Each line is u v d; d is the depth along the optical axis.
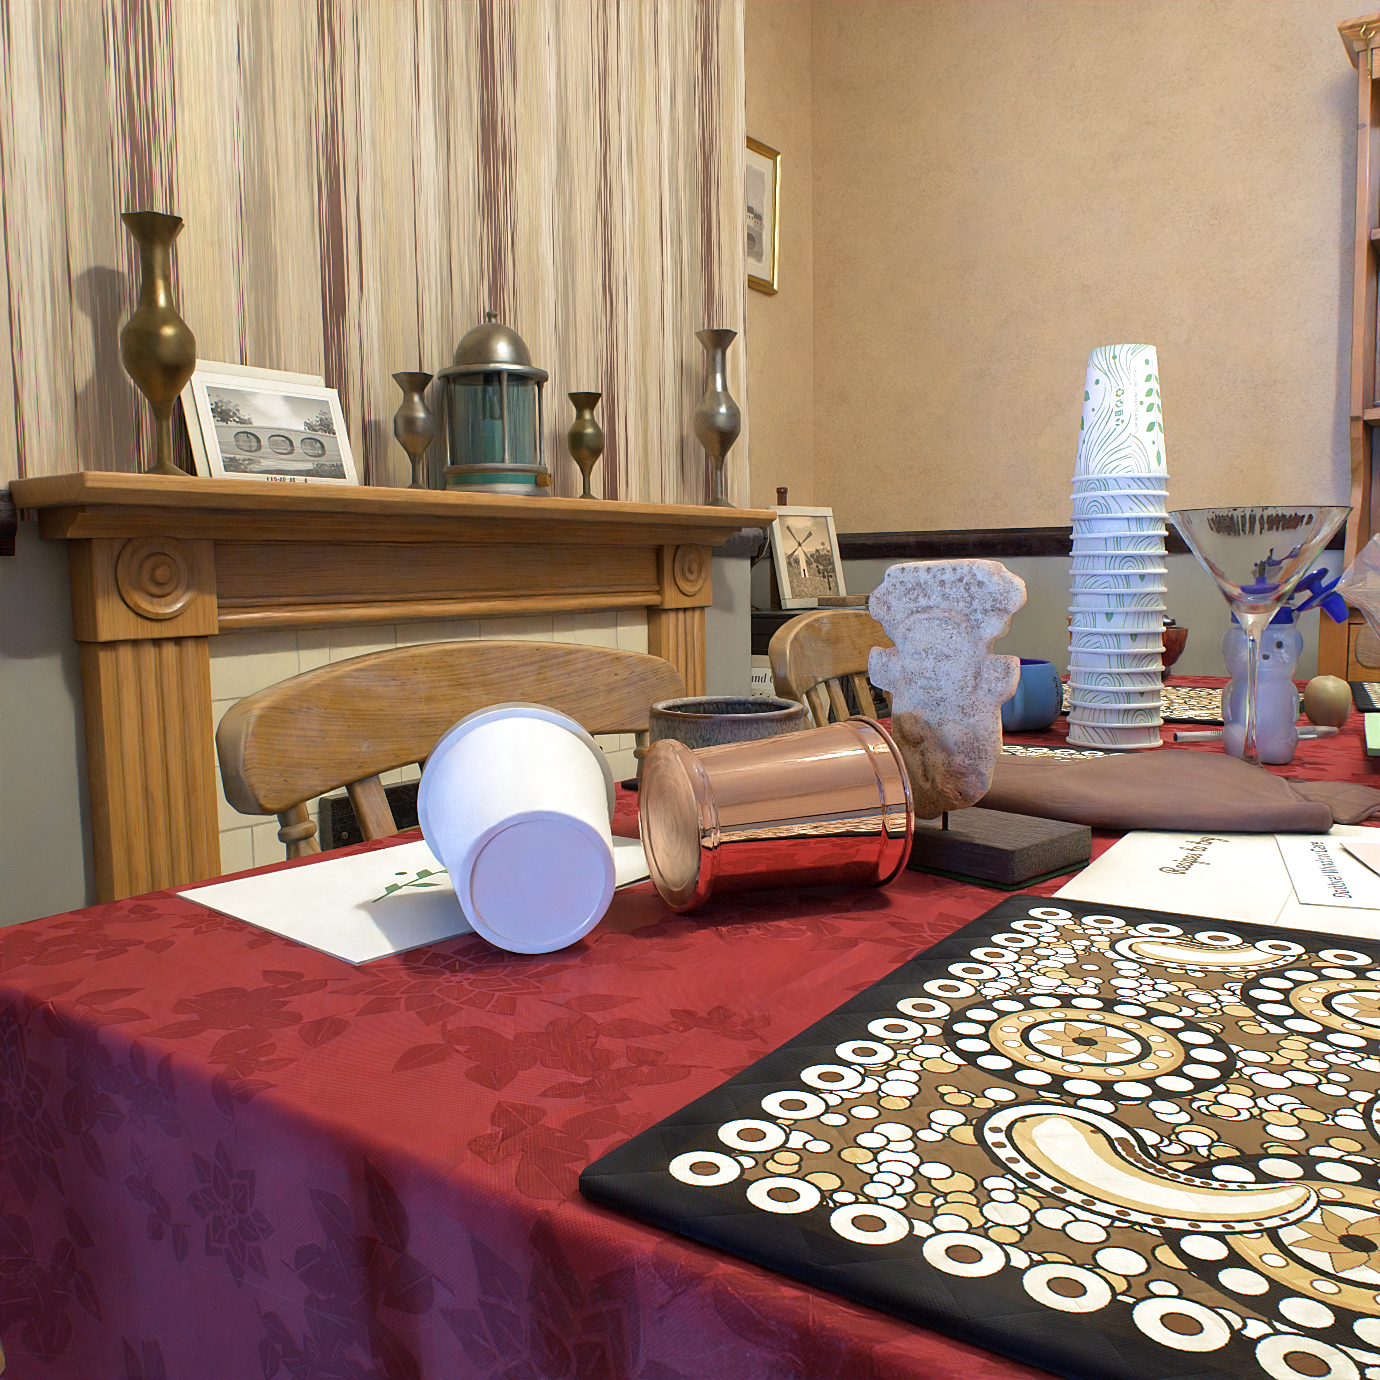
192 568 1.275
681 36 2.014
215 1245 0.381
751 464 2.934
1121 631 0.986
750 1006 0.424
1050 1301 0.243
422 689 0.890
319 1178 0.343
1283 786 0.736
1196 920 0.503
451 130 1.613
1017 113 2.773
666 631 1.991
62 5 1.187
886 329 3.018
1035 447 2.822
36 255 1.182
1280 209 2.470
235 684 1.377
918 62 2.902
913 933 0.506
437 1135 0.329
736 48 2.146
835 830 0.533
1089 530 0.996
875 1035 0.386
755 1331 0.253
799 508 2.711
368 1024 0.412
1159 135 2.595
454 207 1.625
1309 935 0.479
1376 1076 0.347
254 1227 0.366
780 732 0.654
